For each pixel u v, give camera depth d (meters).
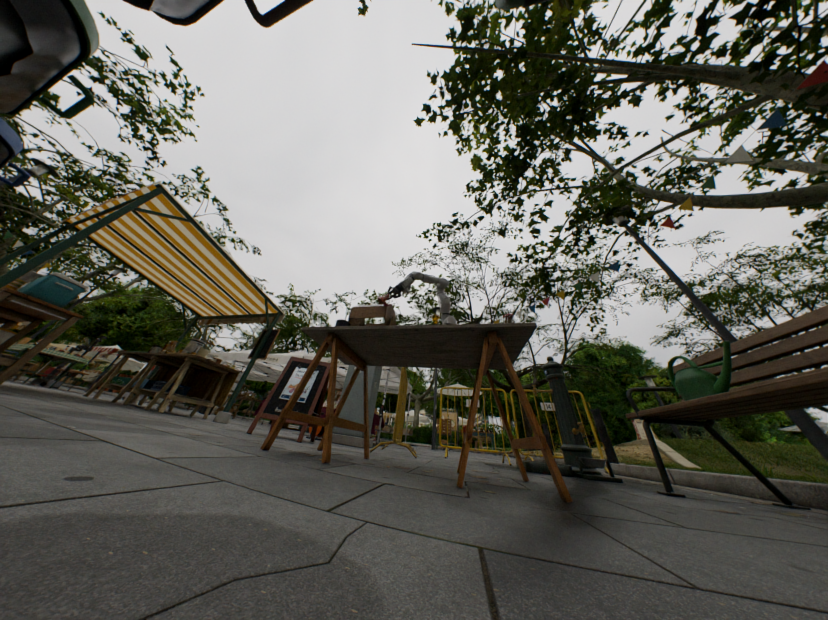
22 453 0.375
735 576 0.268
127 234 3.013
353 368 3.316
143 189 2.393
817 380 0.562
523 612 0.183
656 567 0.282
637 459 4.418
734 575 0.270
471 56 2.914
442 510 0.475
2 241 6.076
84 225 2.982
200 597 0.155
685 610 0.197
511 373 0.970
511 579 0.233
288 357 6.462
